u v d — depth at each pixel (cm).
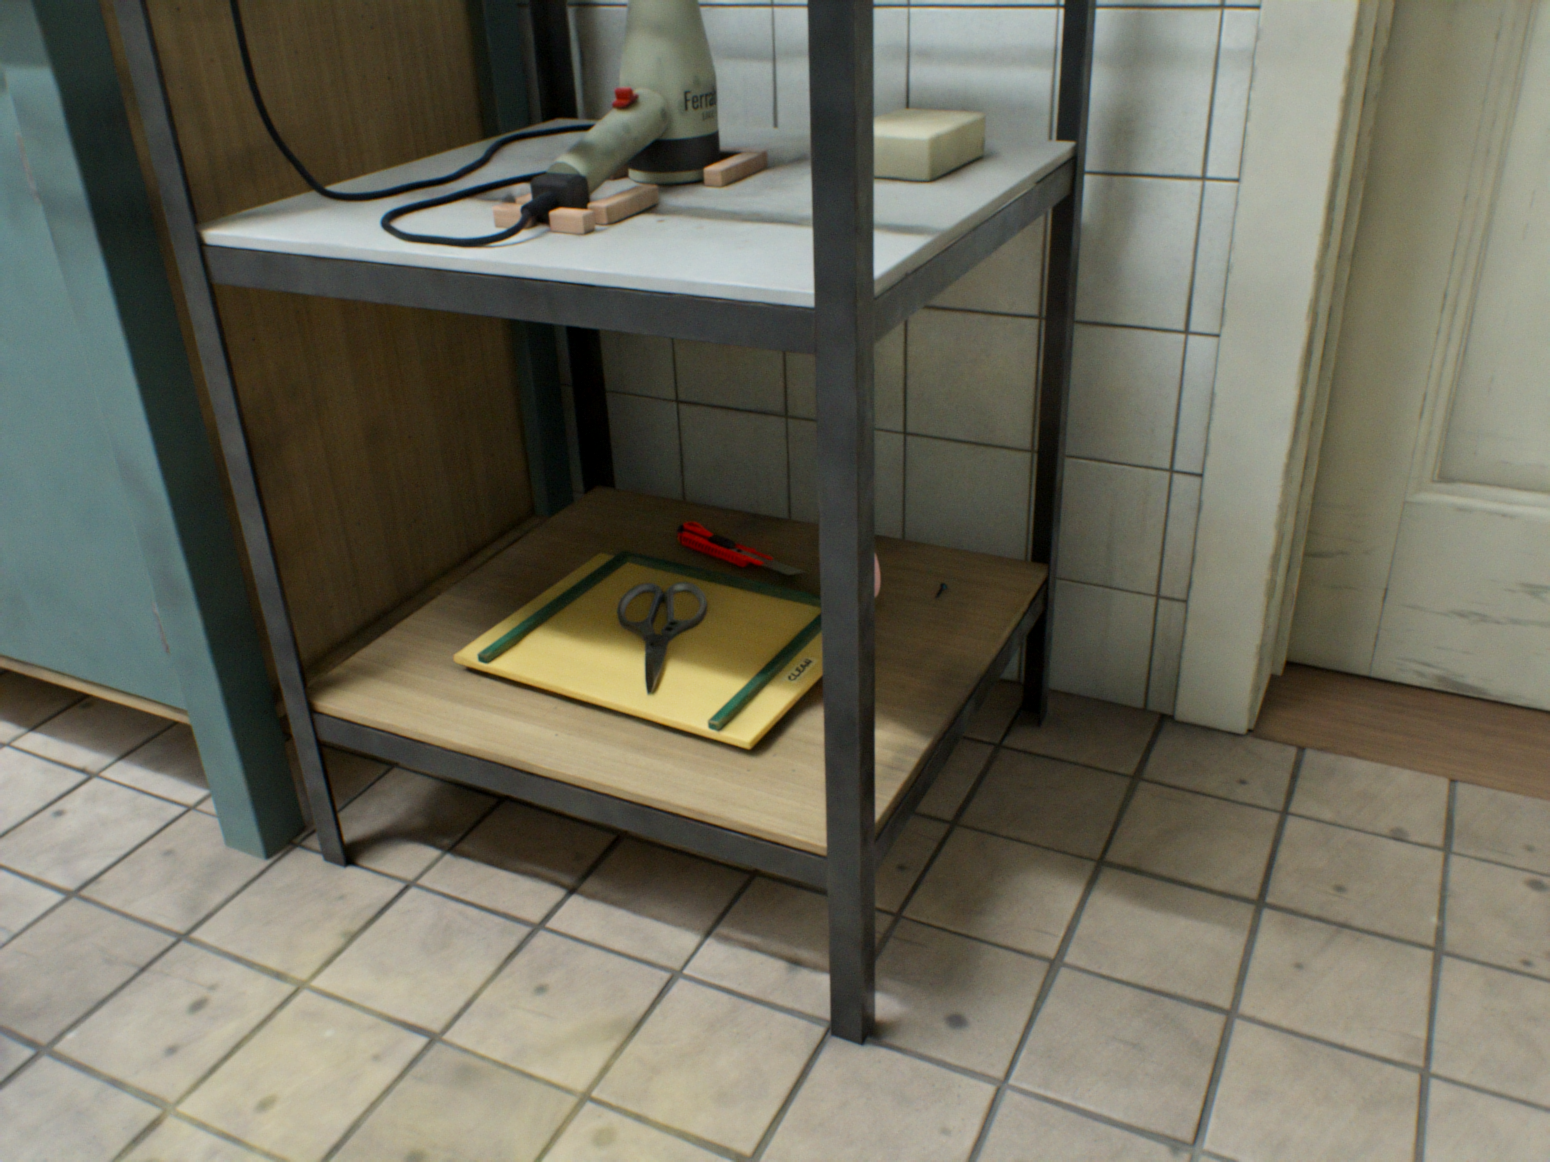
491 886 136.8
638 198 108.8
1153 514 148.7
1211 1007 119.3
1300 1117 108.2
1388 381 147.4
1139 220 135.5
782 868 111.7
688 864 138.8
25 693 173.5
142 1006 124.0
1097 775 149.4
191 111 119.5
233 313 127.6
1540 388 141.4
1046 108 134.8
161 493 122.1
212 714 134.1
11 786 155.5
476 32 150.0
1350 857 135.7
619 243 100.6
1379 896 130.5
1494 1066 112.1
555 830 144.5
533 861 140.1
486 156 130.7
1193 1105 109.7
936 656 134.0
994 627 138.6
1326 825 140.3
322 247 104.7
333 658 146.9
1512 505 147.9
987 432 153.3
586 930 130.7
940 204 107.9
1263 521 142.6
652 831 116.8
